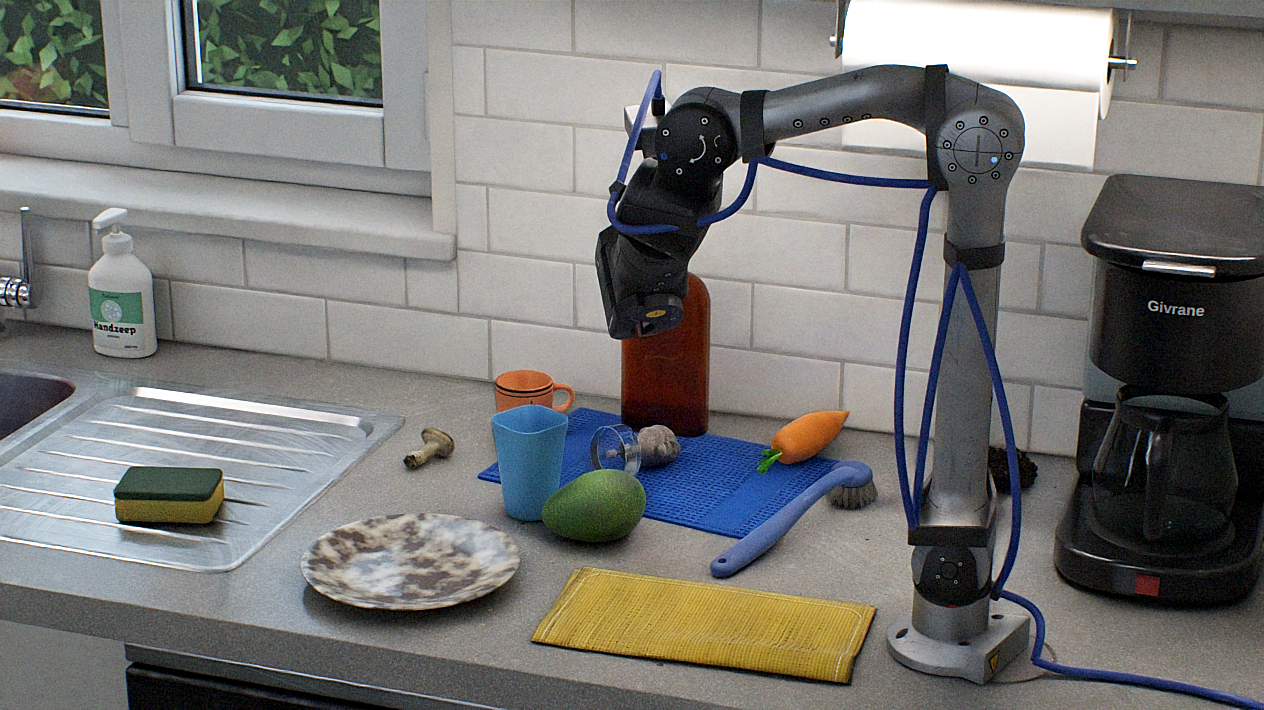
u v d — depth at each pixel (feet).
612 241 6.349
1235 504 6.821
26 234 8.290
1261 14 5.725
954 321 5.797
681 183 5.777
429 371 8.187
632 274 6.174
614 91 7.566
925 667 6.059
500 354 8.060
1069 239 7.228
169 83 8.503
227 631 6.345
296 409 7.841
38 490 7.201
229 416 7.832
